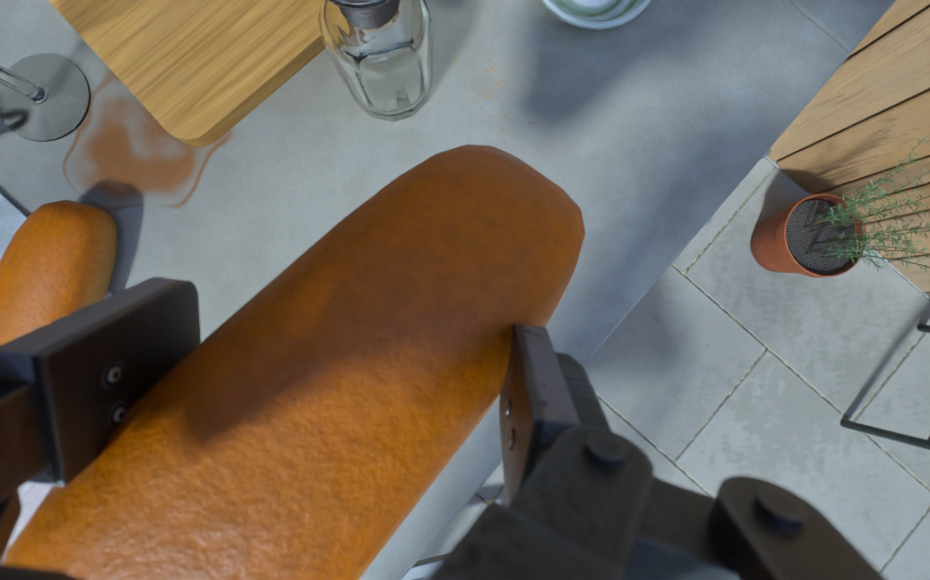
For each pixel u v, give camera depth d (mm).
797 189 1294
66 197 346
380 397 84
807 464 1253
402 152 355
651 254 356
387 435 83
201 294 345
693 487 1241
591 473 55
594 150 359
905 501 1255
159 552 70
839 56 369
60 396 68
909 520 1252
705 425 1252
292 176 351
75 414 71
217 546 72
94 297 323
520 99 359
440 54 360
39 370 64
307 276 93
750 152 362
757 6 369
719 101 364
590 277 353
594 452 56
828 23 370
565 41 363
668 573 53
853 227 1134
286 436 79
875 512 1251
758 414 1256
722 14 368
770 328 1270
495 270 100
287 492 76
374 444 82
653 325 1261
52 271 301
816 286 1280
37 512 76
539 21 363
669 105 363
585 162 358
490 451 344
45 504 75
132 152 348
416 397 87
